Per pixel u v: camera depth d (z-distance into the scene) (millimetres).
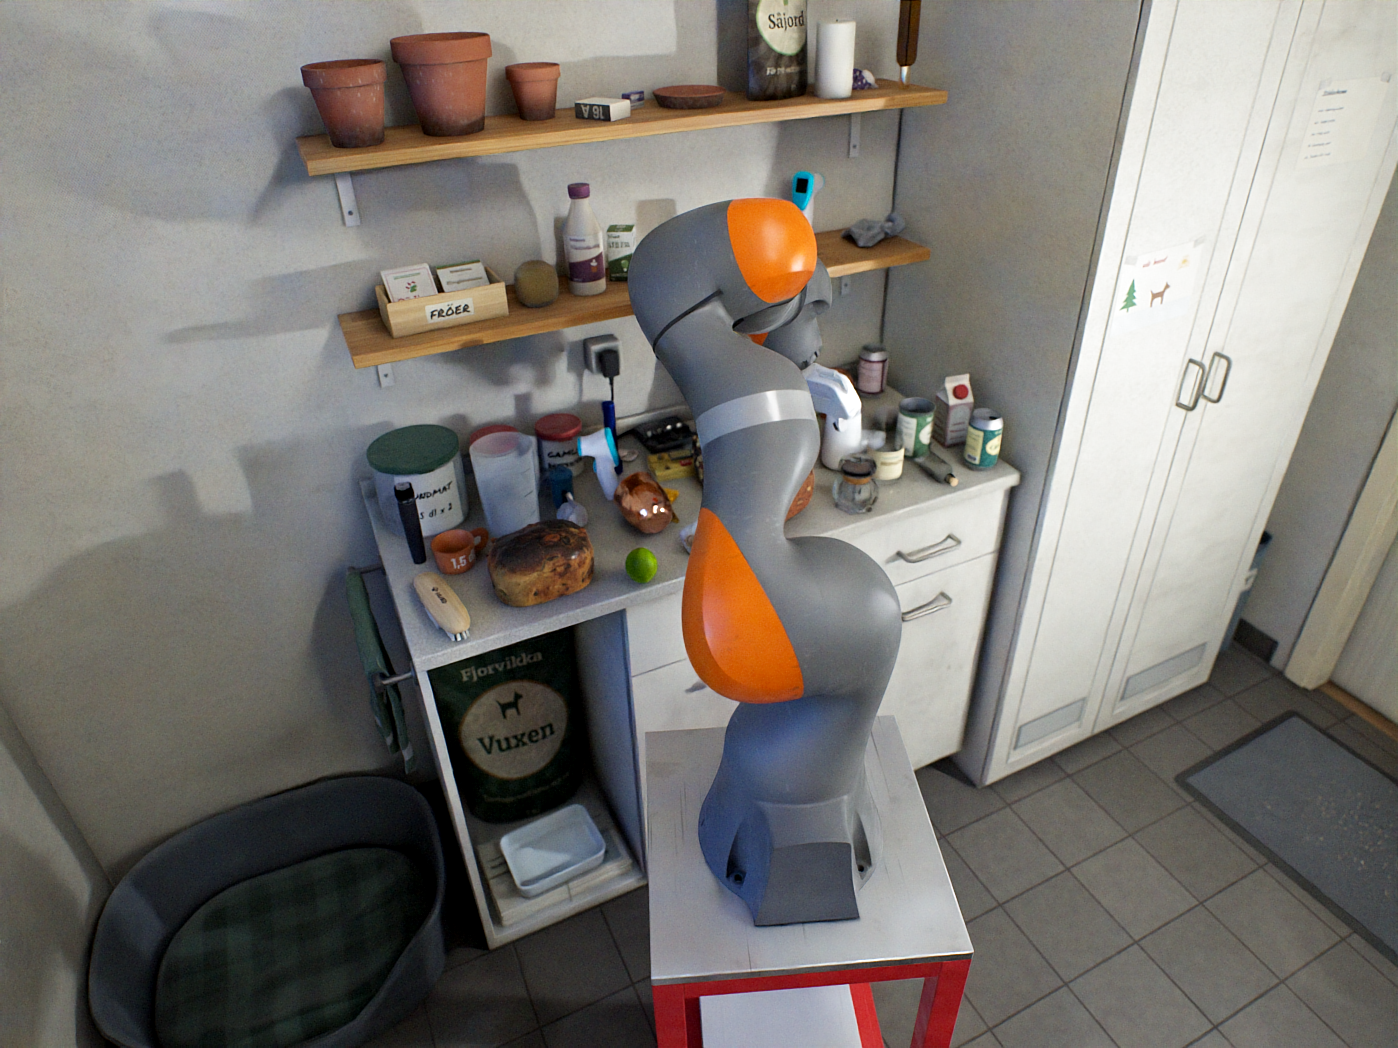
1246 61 1447
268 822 1986
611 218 1726
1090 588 1999
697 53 1646
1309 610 2448
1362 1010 1760
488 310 1535
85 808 1826
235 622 1780
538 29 1509
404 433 1671
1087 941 1902
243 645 1811
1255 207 1631
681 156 1728
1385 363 2114
